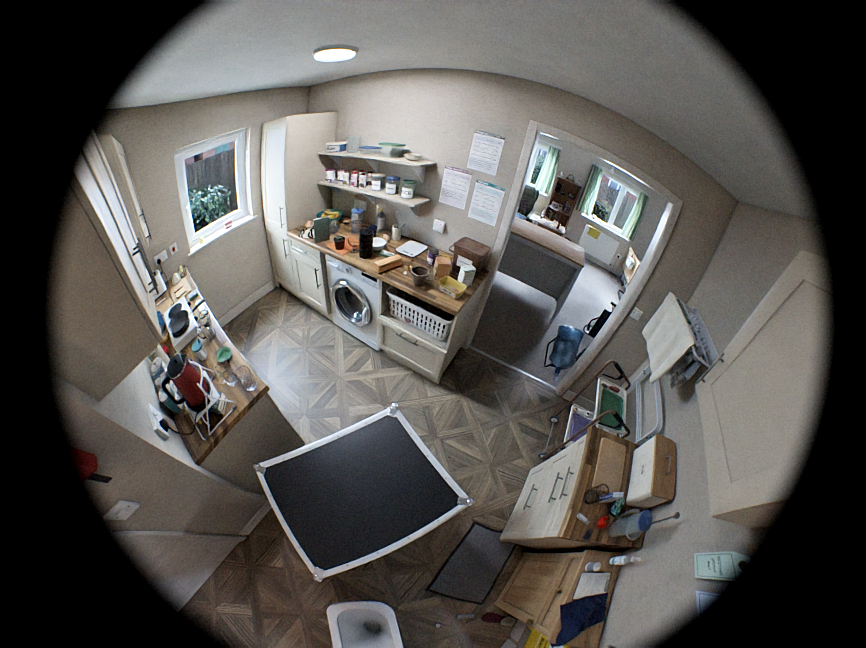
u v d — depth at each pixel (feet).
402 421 3.728
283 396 5.843
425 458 3.348
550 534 2.416
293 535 1.954
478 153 4.775
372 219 7.195
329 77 4.188
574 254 8.607
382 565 3.257
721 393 1.403
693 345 2.390
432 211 6.179
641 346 5.175
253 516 2.951
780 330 0.697
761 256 1.350
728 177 1.507
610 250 15.052
